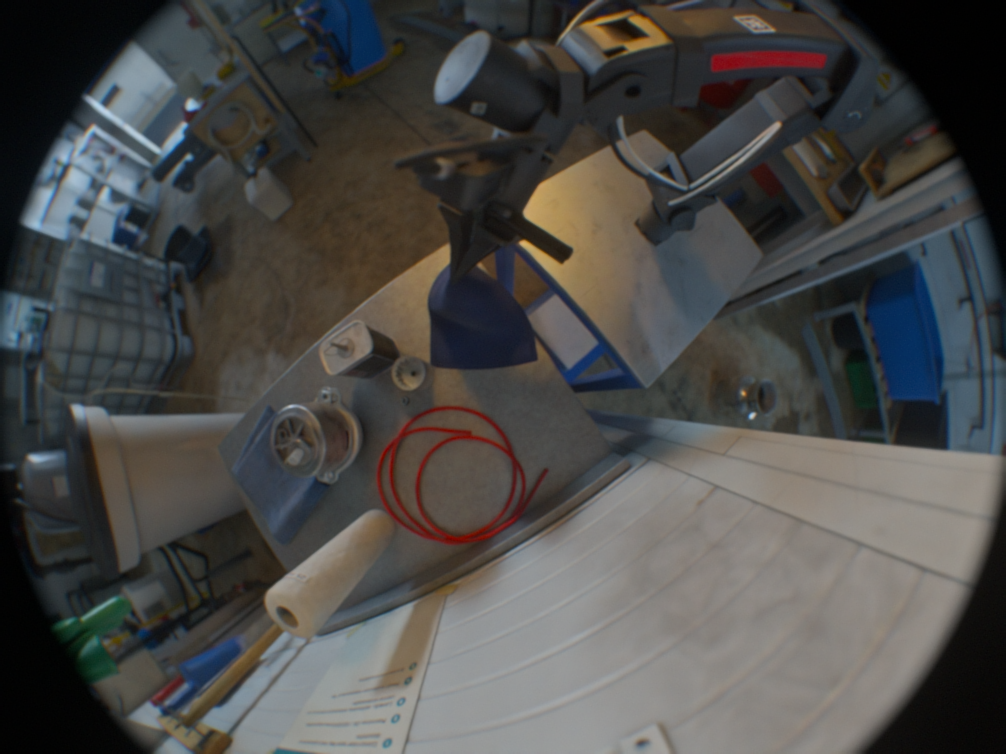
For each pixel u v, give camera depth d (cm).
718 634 10.1
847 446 12.0
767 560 11.9
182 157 104.3
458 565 38.2
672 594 15.4
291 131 116.6
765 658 6.7
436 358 43.0
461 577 37.8
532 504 42.7
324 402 37.4
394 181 133.9
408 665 21.8
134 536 33.0
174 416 69.9
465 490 42.9
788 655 5.7
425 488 43.0
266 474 42.7
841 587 6.1
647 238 40.4
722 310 119.0
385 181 134.0
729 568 13.7
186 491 60.1
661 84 11.6
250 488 42.7
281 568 127.1
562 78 12.1
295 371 43.9
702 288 40.3
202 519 67.7
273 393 43.8
